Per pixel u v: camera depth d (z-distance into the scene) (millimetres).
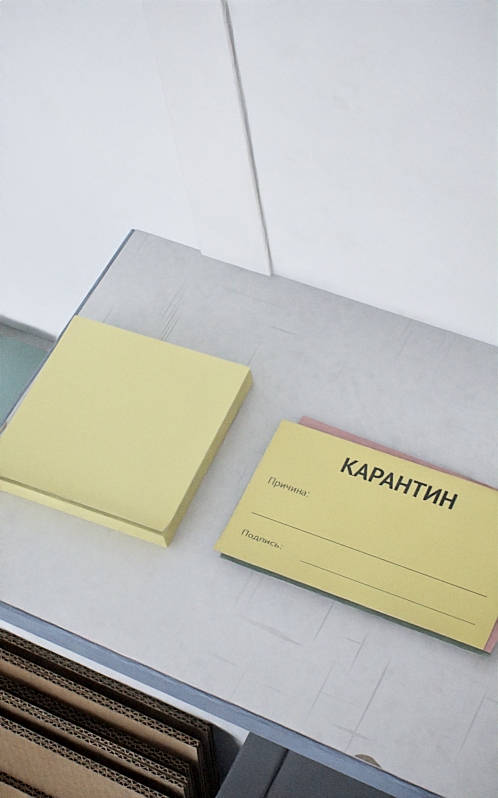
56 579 522
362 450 533
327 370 559
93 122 563
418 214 514
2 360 717
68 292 684
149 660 501
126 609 512
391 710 480
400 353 559
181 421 542
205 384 550
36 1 519
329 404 550
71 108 562
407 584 502
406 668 488
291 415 549
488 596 496
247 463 540
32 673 1182
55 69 547
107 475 533
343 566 508
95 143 574
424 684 484
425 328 564
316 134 505
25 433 547
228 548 515
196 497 534
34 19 528
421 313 562
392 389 550
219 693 491
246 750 968
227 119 518
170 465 532
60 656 1196
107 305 589
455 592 498
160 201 585
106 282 596
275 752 965
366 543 512
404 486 523
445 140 476
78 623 512
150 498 525
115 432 543
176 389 550
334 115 492
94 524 533
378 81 469
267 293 583
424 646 491
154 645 503
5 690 1206
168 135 546
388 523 515
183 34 492
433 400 545
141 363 559
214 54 493
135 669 503
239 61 493
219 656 498
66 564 525
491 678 482
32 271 684
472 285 532
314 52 472
